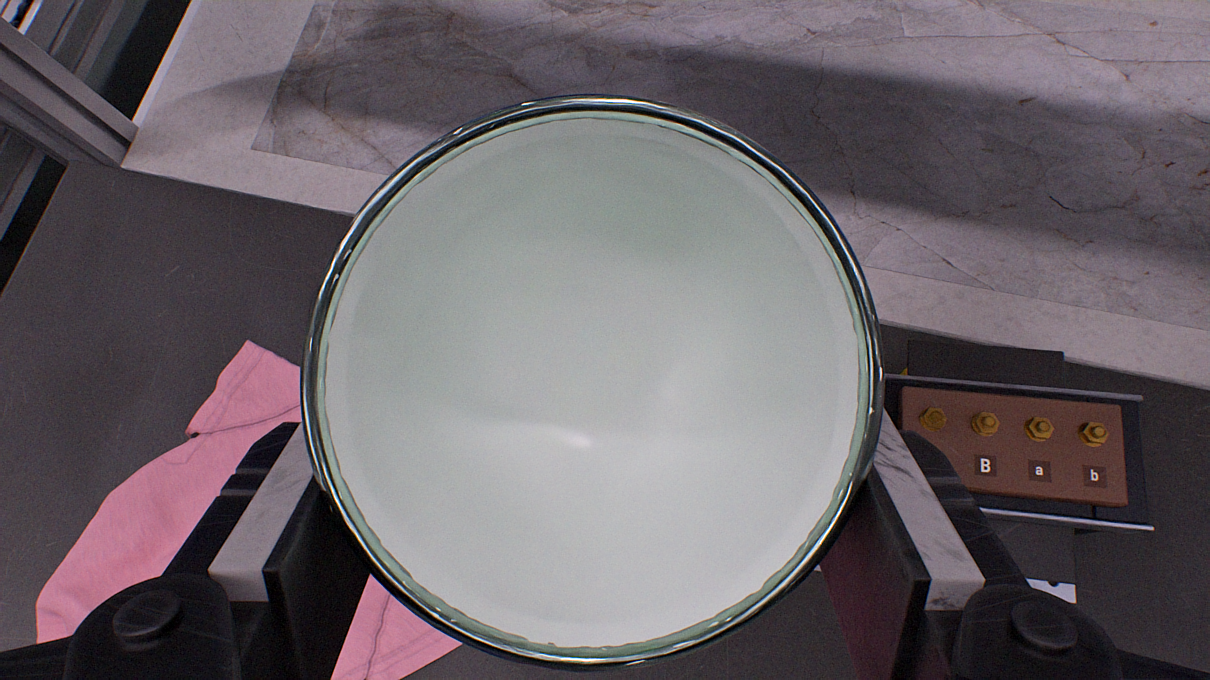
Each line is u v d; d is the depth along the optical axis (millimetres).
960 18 607
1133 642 463
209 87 680
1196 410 498
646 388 129
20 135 1342
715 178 91
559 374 128
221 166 652
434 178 85
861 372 88
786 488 97
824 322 92
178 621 66
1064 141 565
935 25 608
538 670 499
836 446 91
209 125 667
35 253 648
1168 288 523
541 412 128
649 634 91
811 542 88
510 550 103
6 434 599
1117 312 522
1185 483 486
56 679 67
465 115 636
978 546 84
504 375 127
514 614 91
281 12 696
